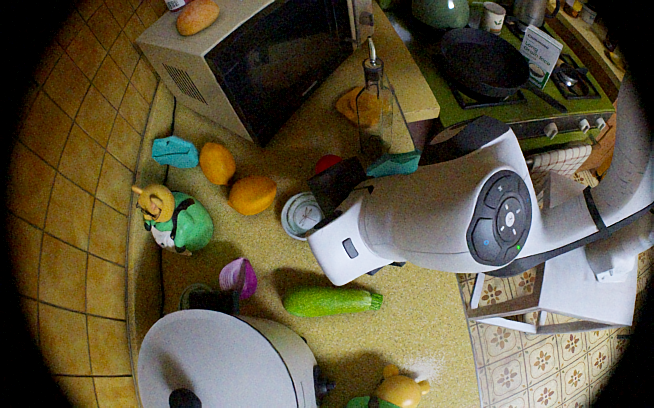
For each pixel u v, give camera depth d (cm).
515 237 18.1
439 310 46.6
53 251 29.6
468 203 17.6
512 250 18.1
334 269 28.9
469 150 22.6
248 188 53.0
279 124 63.4
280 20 45.7
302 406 29.3
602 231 19.3
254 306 51.4
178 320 32.2
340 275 29.1
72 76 35.5
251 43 43.8
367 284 50.4
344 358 45.7
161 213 44.6
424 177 22.4
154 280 54.1
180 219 47.4
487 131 23.4
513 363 109.7
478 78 64.2
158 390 27.1
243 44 42.5
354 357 45.6
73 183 36.9
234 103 50.0
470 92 68.3
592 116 63.8
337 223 28.4
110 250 44.7
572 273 55.7
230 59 42.2
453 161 22.9
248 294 48.2
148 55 54.8
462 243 18.0
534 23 72.0
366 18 63.8
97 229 42.0
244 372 28.0
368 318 48.0
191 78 51.7
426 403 40.2
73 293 32.0
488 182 17.4
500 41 65.2
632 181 15.2
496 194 17.2
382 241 26.6
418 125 71.7
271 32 45.9
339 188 34.7
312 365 40.1
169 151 59.3
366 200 28.1
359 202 28.7
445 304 46.9
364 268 29.5
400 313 47.5
